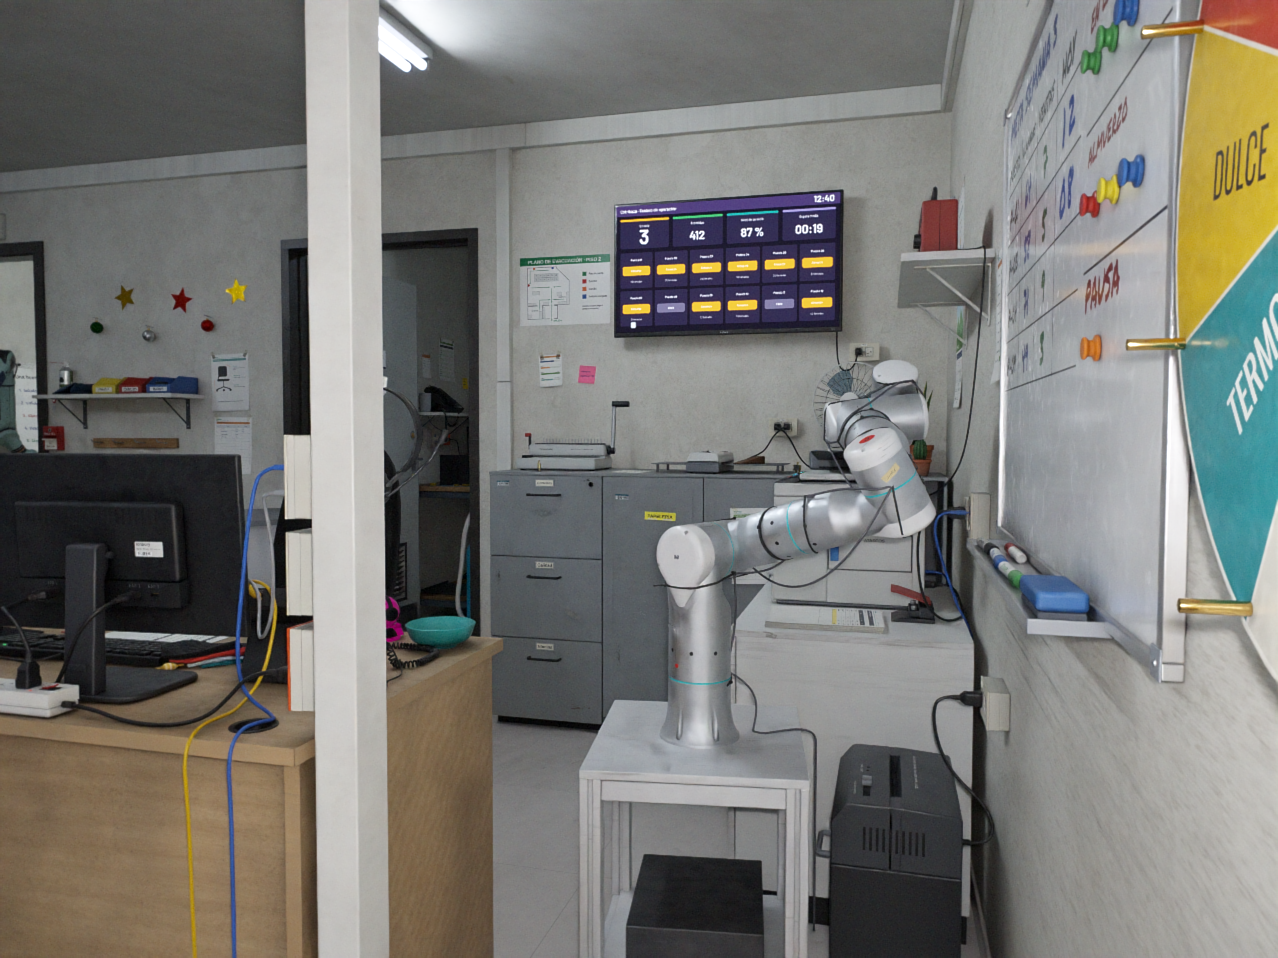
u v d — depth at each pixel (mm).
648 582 3463
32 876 1451
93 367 4697
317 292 1233
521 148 4022
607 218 3942
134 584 1481
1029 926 1425
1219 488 507
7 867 1464
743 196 3707
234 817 1345
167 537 1461
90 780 1413
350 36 1210
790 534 1683
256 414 4450
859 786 1818
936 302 2702
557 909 2242
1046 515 1252
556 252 4009
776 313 3690
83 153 4433
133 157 4496
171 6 2904
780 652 2166
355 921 1258
